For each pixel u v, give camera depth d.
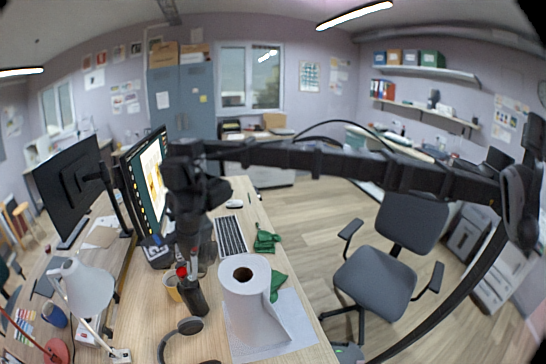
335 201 2.546
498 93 0.728
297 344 0.456
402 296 0.770
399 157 0.253
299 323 0.521
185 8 1.711
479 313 0.716
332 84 2.972
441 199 0.226
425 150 1.731
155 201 0.633
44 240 1.498
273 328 0.421
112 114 2.290
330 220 2.176
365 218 2.186
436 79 1.533
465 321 0.741
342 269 1.005
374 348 0.869
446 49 1.183
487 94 0.885
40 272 0.475
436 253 1.522
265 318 0.399
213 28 2.129
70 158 0.573
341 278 0.945
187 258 0.355
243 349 0.444
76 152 0.619
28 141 1.666
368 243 1.802
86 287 0.203
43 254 0.578
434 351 0.670
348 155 0.260
